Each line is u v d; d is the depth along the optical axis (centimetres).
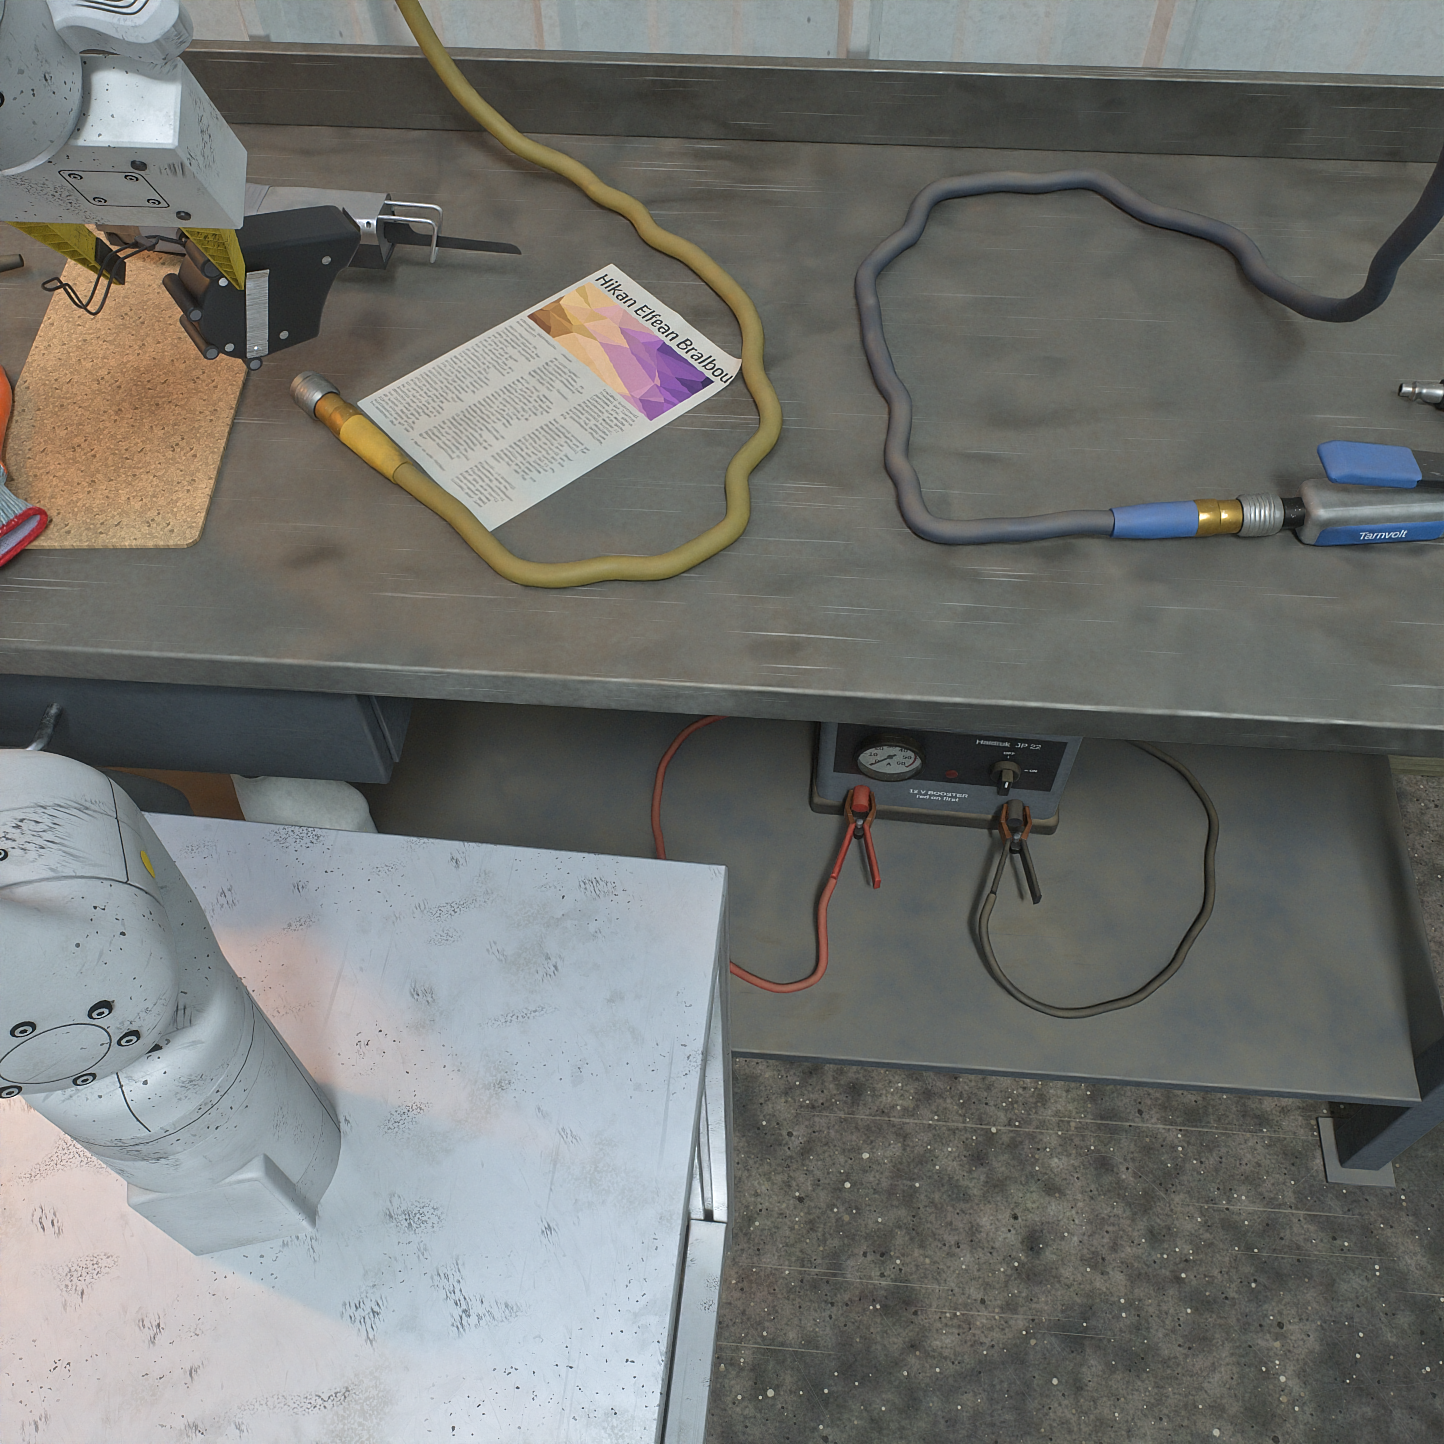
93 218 61.1
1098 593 81.0
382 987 78.4
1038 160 104.0
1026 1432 135.7
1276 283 92.0
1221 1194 147.9
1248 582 81.3
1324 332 93.0
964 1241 145.7
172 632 80.7
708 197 102.2
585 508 85.4
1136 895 143.2
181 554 84.0
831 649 79.1
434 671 78.9
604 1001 77.7
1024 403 89.8
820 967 136.8
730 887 144.5
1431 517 80.7
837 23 104.3
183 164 55.5
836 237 99.4
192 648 80.0
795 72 101.1
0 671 82.6
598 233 100.2
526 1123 73.9
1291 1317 141.0
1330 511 80.3
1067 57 105.0
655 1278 69.5
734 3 103.7
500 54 102.4
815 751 150.9
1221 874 144.3
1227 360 91.6
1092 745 153.4
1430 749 77.1
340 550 83.9
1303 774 150.8
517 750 154.4
